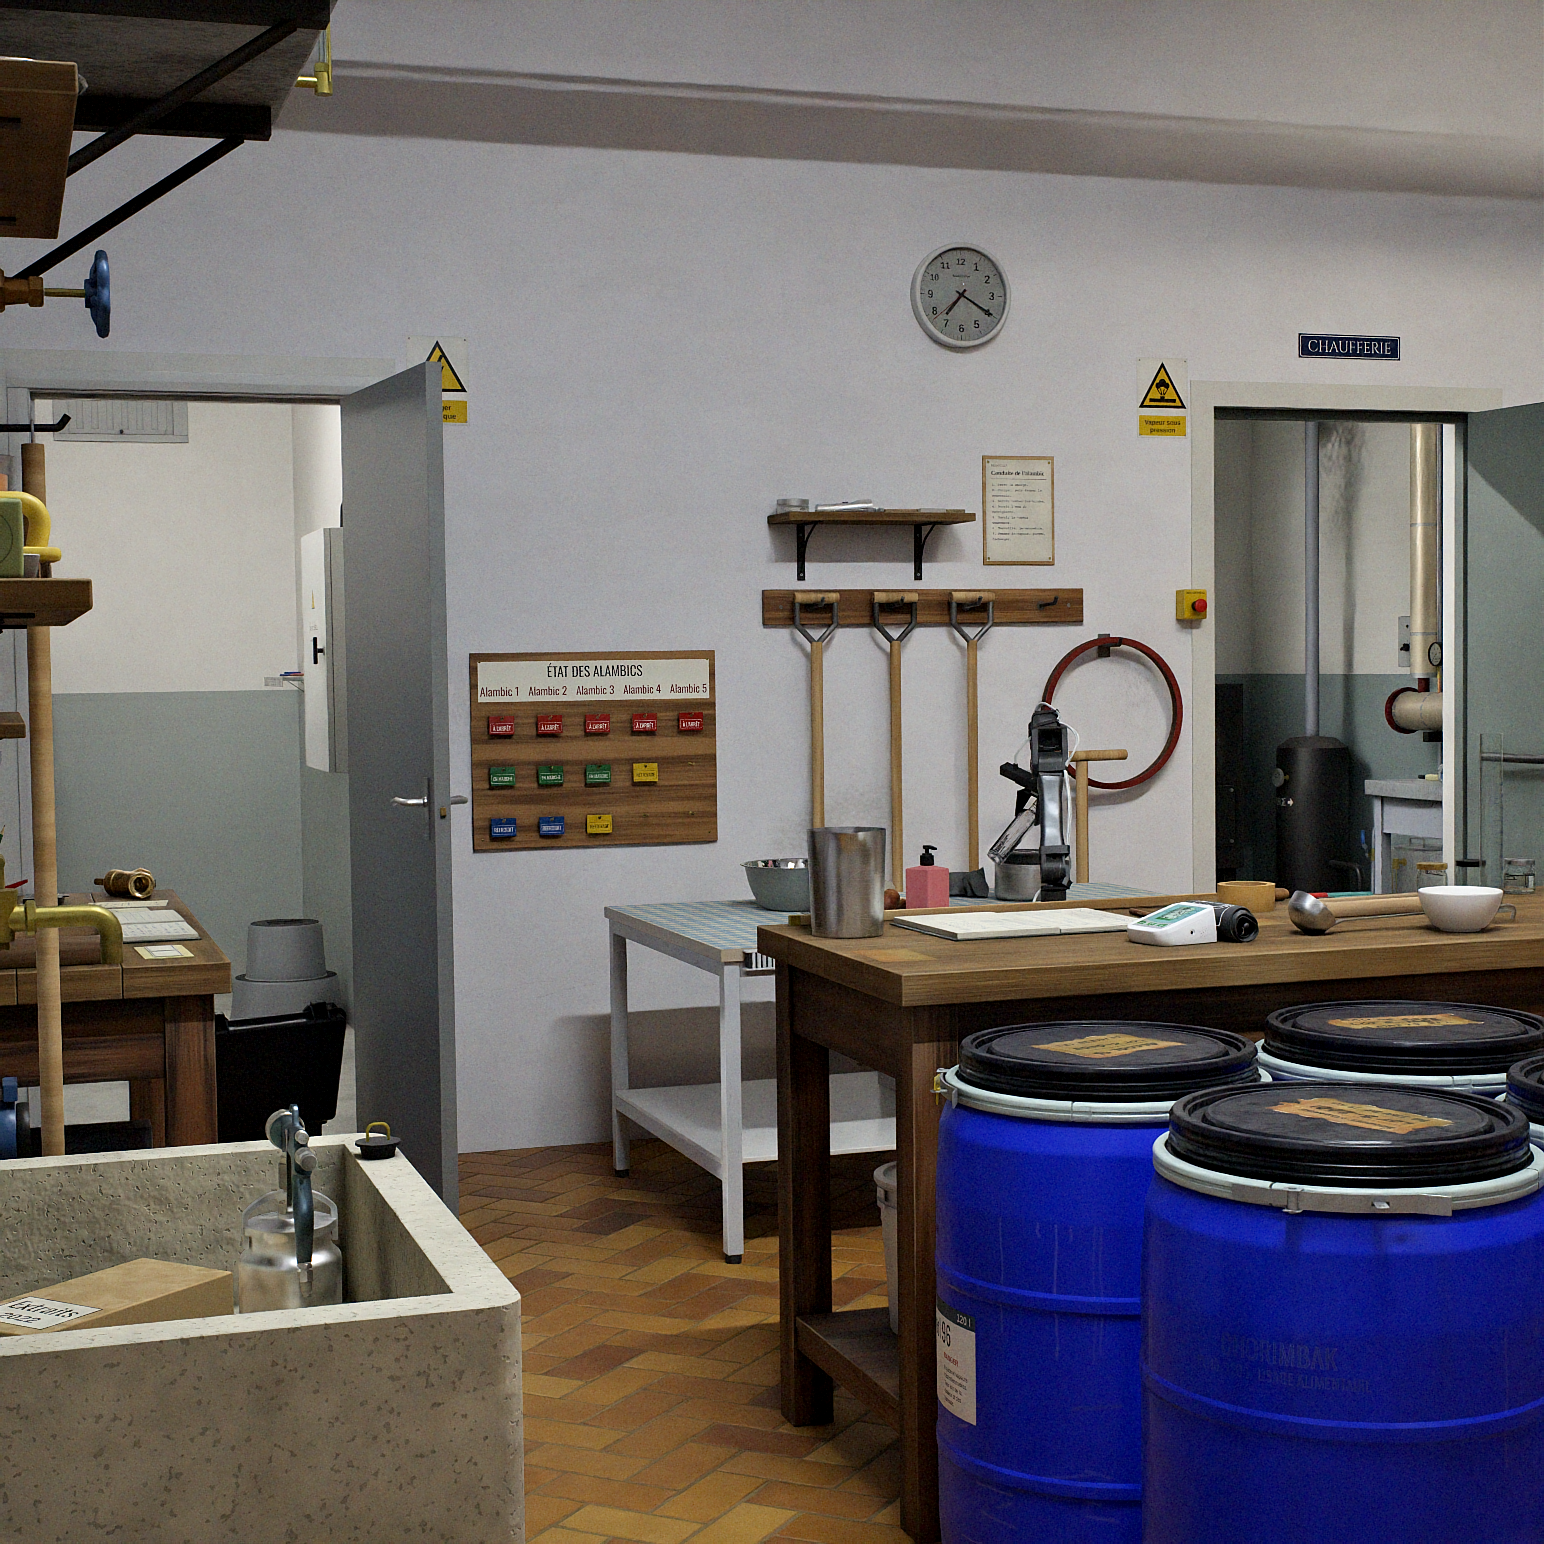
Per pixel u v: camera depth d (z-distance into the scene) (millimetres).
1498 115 7408
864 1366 3838
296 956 8640
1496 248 7427
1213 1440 2686
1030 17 6897
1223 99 7105
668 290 6591
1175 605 7129
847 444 6777
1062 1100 3155
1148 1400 2812
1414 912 4030
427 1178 5775
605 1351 4625
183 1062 3631
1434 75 7329
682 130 6584
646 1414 4236
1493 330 7436
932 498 6867
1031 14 6897
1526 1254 2650
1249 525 11464
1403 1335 2589
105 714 9824
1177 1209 2744
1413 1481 2597
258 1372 1825
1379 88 7270
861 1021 3786
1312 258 7223
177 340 6182
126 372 6132
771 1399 4312
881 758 6852
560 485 6519
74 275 6094
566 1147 6574
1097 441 7024
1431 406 7371
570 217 6495
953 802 6930
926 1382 3586
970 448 6897
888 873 6875
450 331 6405
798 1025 4088
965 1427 3251
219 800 9985
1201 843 7185
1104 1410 3124
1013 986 3575
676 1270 5233
